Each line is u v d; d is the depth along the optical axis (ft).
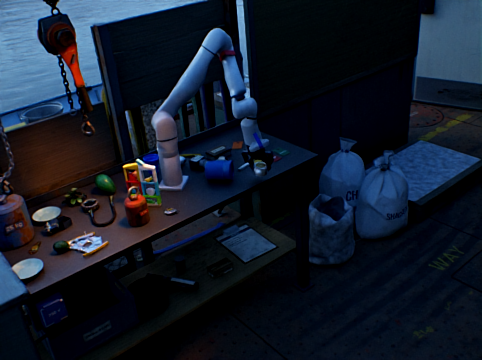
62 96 21.526
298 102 10.822
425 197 11.177
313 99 11.129
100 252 6.575
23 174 7.705
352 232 10.048
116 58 8.192
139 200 6.929
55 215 7.426
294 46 10.239
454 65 15.697
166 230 6.931
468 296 9.147
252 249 9.412
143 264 10.729
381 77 12.410
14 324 2.342
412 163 12.490
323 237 9.853
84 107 6.575
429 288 9.403
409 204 11.160
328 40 10.784
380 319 8.850
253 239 9.676
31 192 7.876
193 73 7.228
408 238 10.731
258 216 11.508
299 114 11.051
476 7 14.655
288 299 9.464
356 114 12.283
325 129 11.713
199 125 9.869
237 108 6.981
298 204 8.817
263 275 10.104
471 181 12.263
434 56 15.929
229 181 7.883
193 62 7.255
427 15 15.526
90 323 7.459
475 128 14.932
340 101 11.714
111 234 6.907
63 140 7.918
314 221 9.831
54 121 7.731
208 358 8.430
